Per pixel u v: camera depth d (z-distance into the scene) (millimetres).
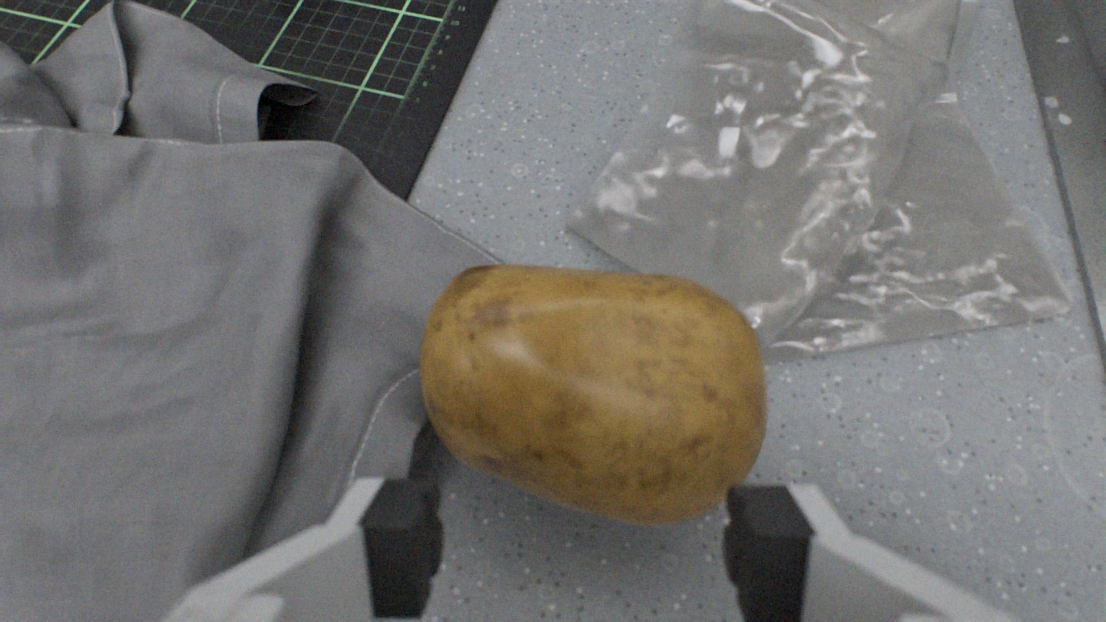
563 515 191
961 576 183
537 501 193
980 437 201
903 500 192
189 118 234
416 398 185
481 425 147
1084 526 189
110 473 178
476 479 196
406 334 205
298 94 258
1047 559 185
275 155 217
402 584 96
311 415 195
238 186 214
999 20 282
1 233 221
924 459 198
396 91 261
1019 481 195
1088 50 270
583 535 188
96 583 168
